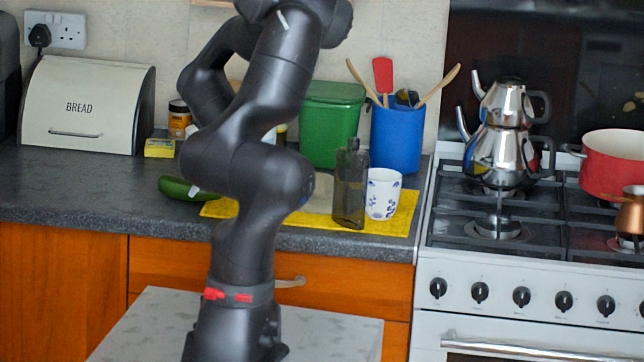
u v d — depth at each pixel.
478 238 3.084
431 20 3.523
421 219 3.215
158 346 2.684
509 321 3.090
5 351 3.295
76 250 3.195
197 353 2.589
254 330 2.598
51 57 3.609
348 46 3.568
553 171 3.312
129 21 3.617
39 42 3.599
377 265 3.119
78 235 3.183
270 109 2.567
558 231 3.240
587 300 3.060
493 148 3.336
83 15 3.593
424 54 3.552
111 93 3.499
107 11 3.615
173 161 3.469
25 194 3.215
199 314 2.637
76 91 3.506
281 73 2.567
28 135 3.500
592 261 3.093
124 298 3.217
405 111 3.419
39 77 3.533
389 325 3.159
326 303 3.161
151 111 3.602
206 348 2.581
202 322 2.609
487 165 3.337
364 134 3.634
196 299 2.881
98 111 3.483
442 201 3.371
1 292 3.249
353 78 3.592
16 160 3.411
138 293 3.214
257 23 2.806
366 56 3.571
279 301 3.173
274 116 2.581
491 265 3.062
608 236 3.231
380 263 3.117
